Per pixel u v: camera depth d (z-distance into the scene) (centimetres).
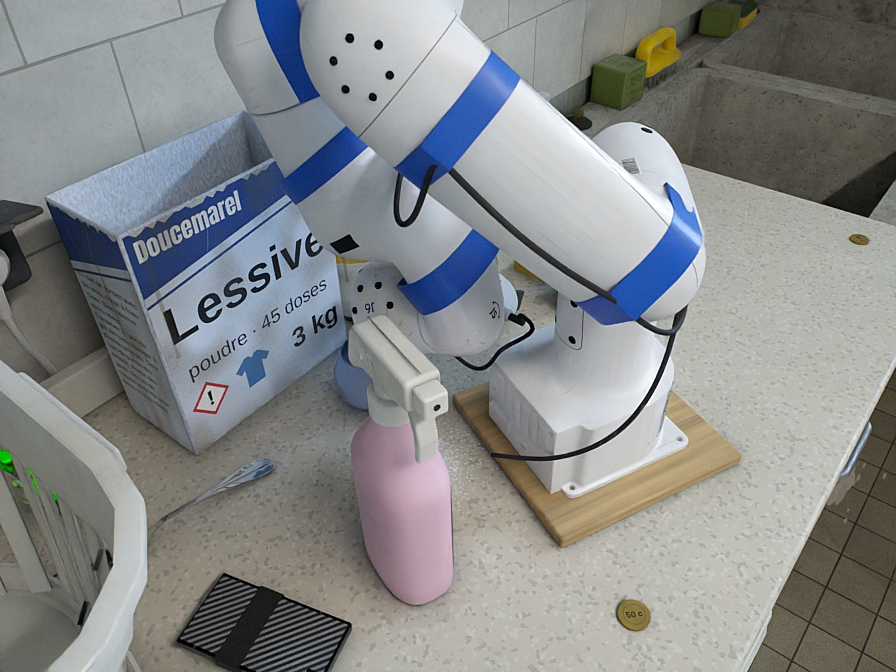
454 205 40.3
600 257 40.8
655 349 64.7
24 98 60.7
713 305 83.2
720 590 56.6
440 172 37.9
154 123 70.6
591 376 59.7
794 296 84.1
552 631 54.4
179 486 65.6
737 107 144.7
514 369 63.2
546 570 58.3
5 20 57.4
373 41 34.9
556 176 38.2
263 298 67.1
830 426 69.0
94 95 65.1
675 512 62.1
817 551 161.8
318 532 61.5
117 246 53.8
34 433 42.6
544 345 65.4
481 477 65.5
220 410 68.2
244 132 70.5
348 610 56.1
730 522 61.2
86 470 39.3
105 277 58.5
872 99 134.1
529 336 66.4
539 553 59.5
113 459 39.1
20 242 65.1
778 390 72.8
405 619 55.5
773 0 191.2
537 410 59.4
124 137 68.8
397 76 35.5
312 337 74.8
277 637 53.5
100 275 59.0
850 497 172.5
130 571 33.9
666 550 59.4
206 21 70.7
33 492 48.9
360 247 52.4
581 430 58.4
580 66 129.9
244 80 46.8
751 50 162.4
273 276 67.0
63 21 60.7
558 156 37.9
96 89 65.0
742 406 71.2
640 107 133.9
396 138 37.7
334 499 64.1
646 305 42.2
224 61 46.8
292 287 69.6
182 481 66.0
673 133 144.8
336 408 72.4
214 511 63.4
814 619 149.9
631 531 60.8
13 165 62.1
